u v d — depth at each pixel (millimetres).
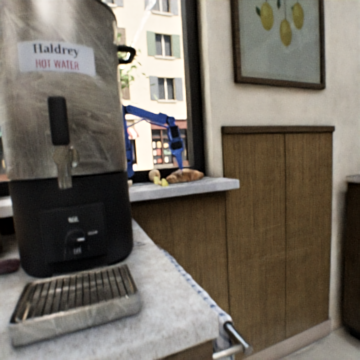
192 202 942
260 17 986
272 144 1066
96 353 250
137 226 719
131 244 514
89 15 403
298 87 1097
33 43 367
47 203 398
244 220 1043
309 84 1102
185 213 934
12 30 366
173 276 409
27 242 415
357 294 1211
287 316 1200
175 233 925
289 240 1156
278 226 1121
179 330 282
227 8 939
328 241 1267
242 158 1012
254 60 992
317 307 1283
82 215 405
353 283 1226
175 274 415
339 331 1369
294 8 1050
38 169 391
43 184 394
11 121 389
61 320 274
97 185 428
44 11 366
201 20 942
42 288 336
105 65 435
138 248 544
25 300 309
